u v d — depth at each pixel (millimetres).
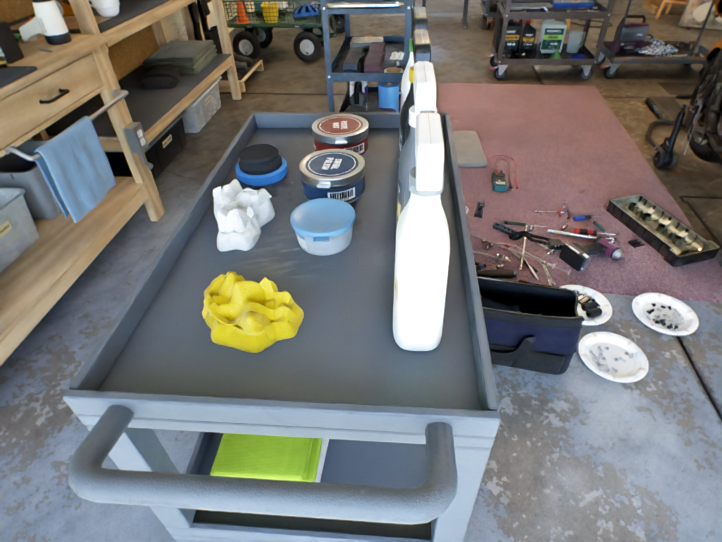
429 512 382
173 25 3607
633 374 1519
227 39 3306
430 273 479
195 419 492
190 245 739
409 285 492
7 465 1355
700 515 1194
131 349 577
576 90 3511
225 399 476
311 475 766
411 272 481
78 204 1655
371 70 2458
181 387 531
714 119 2027
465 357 551
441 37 4795
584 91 3490
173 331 598
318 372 541
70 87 1691
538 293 1621
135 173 2141
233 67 3432
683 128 2957
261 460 775
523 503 1229
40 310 1606
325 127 944
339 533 698
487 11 4836
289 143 1017
